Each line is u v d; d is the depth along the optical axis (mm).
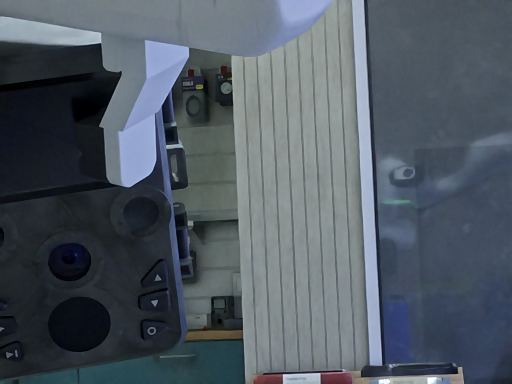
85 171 347
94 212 366
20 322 375
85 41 351
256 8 289
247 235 2106
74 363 383
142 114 339
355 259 2081
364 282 2077
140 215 368
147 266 376
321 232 2092
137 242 372
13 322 372
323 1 309
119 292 377
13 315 373
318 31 2112
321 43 2110
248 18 291
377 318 2059
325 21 2111
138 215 368
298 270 2092
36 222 364
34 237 365
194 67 4463
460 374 2004
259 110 2118
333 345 2077
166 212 369
